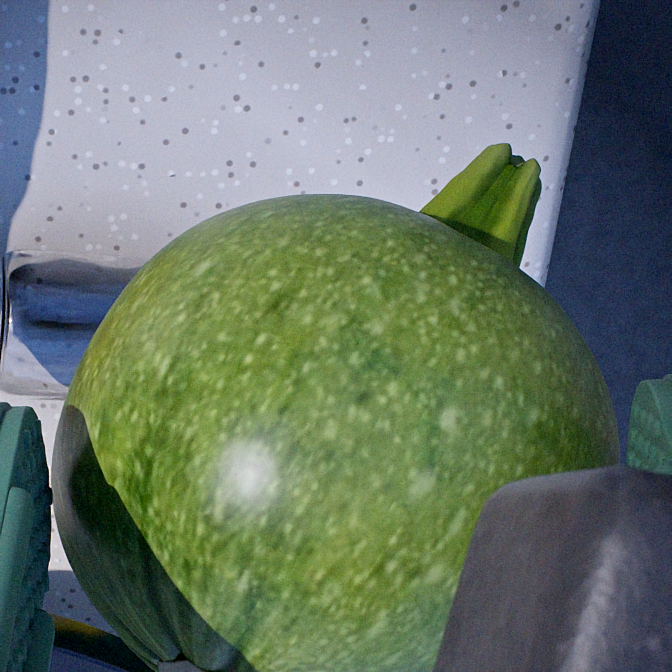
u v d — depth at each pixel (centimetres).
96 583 25.4
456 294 23.6
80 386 25.2
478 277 24.0
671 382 23.0
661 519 7.2
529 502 8.2
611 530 7.2
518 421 23.2
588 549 7.2
